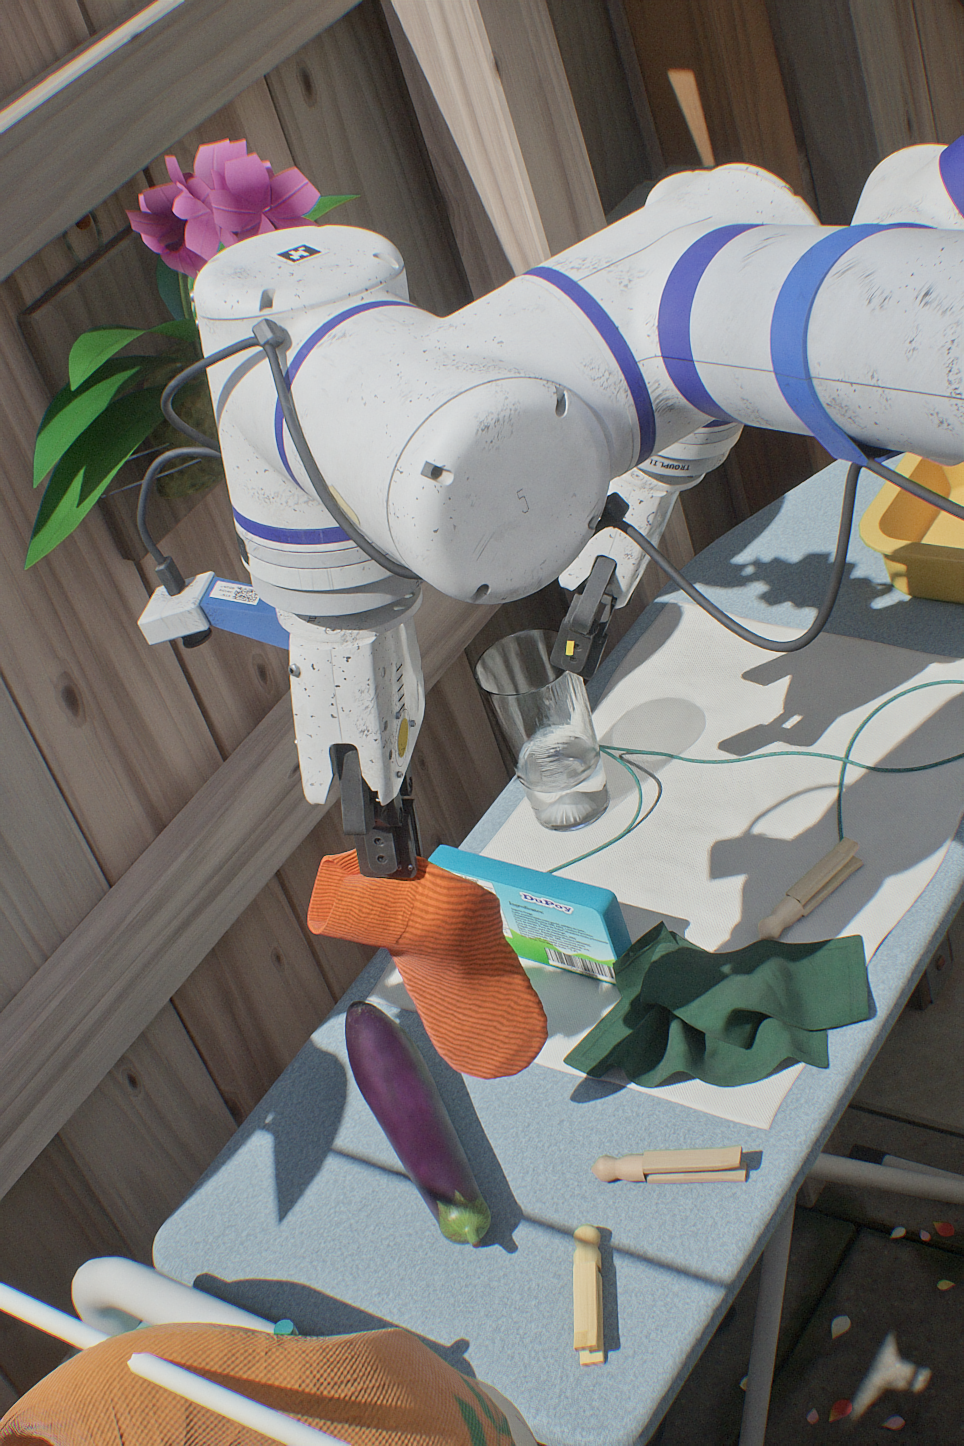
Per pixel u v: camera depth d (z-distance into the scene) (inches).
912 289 29.20
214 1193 54.72
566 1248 50.34
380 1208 52.86
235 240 48.34
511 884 56.21
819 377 31.22
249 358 37.68
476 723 72.82
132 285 55.07
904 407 29.67
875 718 62.06
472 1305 49.76
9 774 55.37
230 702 62.19
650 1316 48.15
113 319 54.72
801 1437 82.80
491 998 49.04
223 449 39.82
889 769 60.05
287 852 63.12
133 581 58.04
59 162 51.21
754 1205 49.81
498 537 34.47
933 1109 93.79
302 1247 52.53
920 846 57.48
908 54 92.30
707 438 51.02
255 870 62.03
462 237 64.42
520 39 60.14
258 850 62.00
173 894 59.23
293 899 66.15
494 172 61.95
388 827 44.81
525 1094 54.54
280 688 63.97
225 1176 55.09
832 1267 89.00
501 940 48.05
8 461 53.55
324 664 41.29
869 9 77.82
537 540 34.94
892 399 29.82
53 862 57.23
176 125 54.28
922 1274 87.23
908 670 63.30
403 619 41.67
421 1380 23.27
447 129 61.79
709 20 68.78
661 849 60.26
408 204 65.12
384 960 59.85
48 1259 59.42
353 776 42.67
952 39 95.92
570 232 63.85
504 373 33.99
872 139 80.29
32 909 56.85
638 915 58.46
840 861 56.83
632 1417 46.22
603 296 35.43
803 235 32.66
